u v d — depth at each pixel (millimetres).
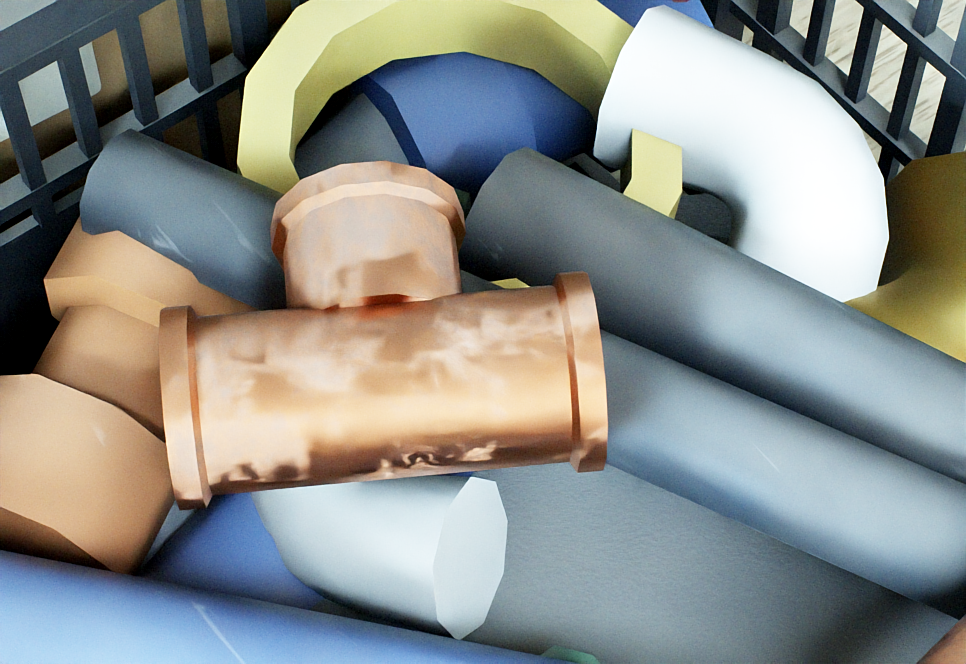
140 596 332
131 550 364
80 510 356
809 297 363
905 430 350
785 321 359
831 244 375
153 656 325
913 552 336
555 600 369
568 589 370
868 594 372
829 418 354
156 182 372
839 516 339
